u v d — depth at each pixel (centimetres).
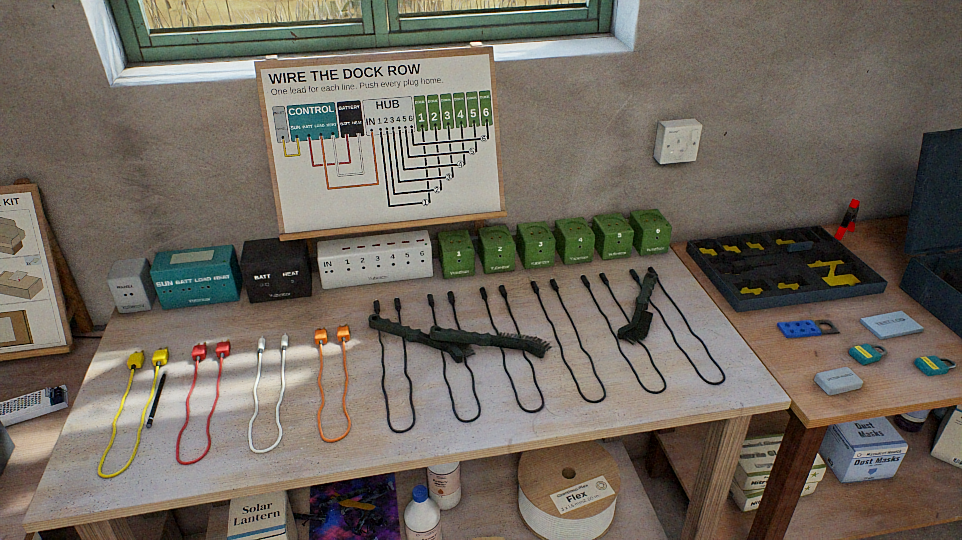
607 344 126.2
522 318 132.9
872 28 145.1
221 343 125.2
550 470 171.2
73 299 140.6
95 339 144.5
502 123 140.8
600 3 144.4
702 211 163.8
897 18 144.9
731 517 173.3
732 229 168.7
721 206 164.1
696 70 142.7
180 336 129.4
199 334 129.9
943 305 139.1
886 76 152.4
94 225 136.2
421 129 128.2
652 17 134.3
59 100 121.9
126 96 123.7
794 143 157.9
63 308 131.0
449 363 122.3
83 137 126.3
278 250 135.8
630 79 140.8
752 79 146.5
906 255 160.8
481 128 130.1
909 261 146.4
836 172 165.1
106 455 105.9
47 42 116.5
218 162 133.8
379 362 122.7
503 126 141.2
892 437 178.1
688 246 161.7
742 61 143.6
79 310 143.0
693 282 142.4
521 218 154.9
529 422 110.4
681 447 192.1
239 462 104.3
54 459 105.4
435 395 115.7
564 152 147.4
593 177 152.5
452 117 128.7
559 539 166.1
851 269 153.0
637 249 151.7
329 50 139.1
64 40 116.8
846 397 122.7
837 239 167.0
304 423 110.8
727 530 170.2
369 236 143.7
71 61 118.8
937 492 179.3
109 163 129.9
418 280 144.0
